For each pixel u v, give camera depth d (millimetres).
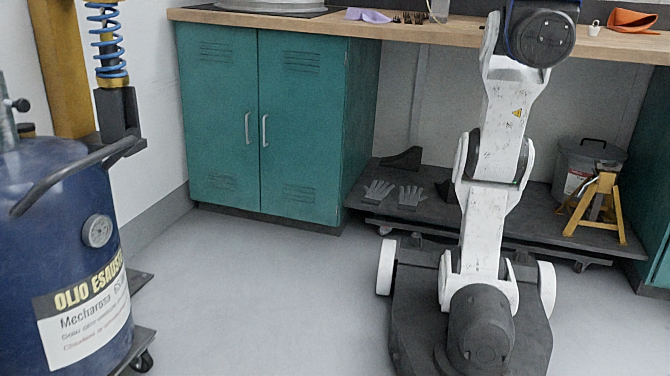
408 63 2301
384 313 1644
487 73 1177
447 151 2420
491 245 1340
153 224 1982
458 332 1139
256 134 1925
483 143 1260
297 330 1548
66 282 1003
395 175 2288
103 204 1057
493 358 1106
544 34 921
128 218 1820
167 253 1907
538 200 2115
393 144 2487
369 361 1442
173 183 2076
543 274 1570
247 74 1831
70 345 1058
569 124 2205
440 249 1677
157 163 1941
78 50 1370
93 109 1557
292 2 1791
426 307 1422
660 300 1787
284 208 2030
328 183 1921
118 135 1364
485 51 1142
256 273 1816
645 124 1984
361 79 1966
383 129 2470
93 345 1103
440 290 1316
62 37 1310
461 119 2336
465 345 1117
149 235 1968
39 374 1047
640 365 1482
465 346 1117
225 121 1941
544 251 1899
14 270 933
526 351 1277
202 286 1729
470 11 2108
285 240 2039
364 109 2126
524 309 1436
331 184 1919
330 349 1479
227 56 1824
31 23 1290
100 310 1097
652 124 1911
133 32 1679
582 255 1866
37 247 938
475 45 1522
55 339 1031
